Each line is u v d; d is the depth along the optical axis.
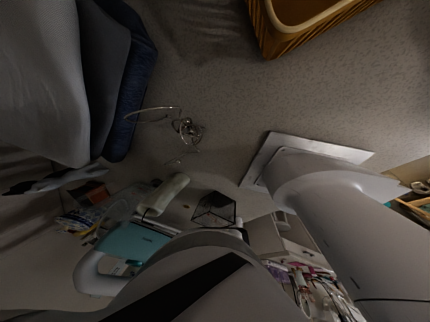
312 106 0.151
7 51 0.091
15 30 0.080
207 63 0.138
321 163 0.137
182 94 0.162
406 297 0.052
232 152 0.210
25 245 0.465
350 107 0.147
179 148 0.219
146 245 0.266
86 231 0.411
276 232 0.905
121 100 0.137
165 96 0.166
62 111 0.118
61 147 0.139
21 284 0.402
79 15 0.082
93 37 0.088
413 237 0.066
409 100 0.136
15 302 0.375
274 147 0.184
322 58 0.124
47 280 0.432
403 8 0.099
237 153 0.210
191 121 0.172
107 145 0.183
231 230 0.303
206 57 0.135
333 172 0.119
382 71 0.124
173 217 0.404
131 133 0.189
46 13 0.070
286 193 0.146
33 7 0.067
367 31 0.109
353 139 0.170
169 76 0.151
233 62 0.134
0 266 0.407
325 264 0.867
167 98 0.168
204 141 0.203
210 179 0.261
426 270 0.054
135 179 0.297
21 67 0.097
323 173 0.122
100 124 0.146
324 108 0.151
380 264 0.062
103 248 0.231
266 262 0.807
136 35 0.109
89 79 0.113
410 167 1.028
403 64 0.119
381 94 0.135
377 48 0.115
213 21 0.117
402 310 0.051
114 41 0.092
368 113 0.148
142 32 0.115
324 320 0.786
